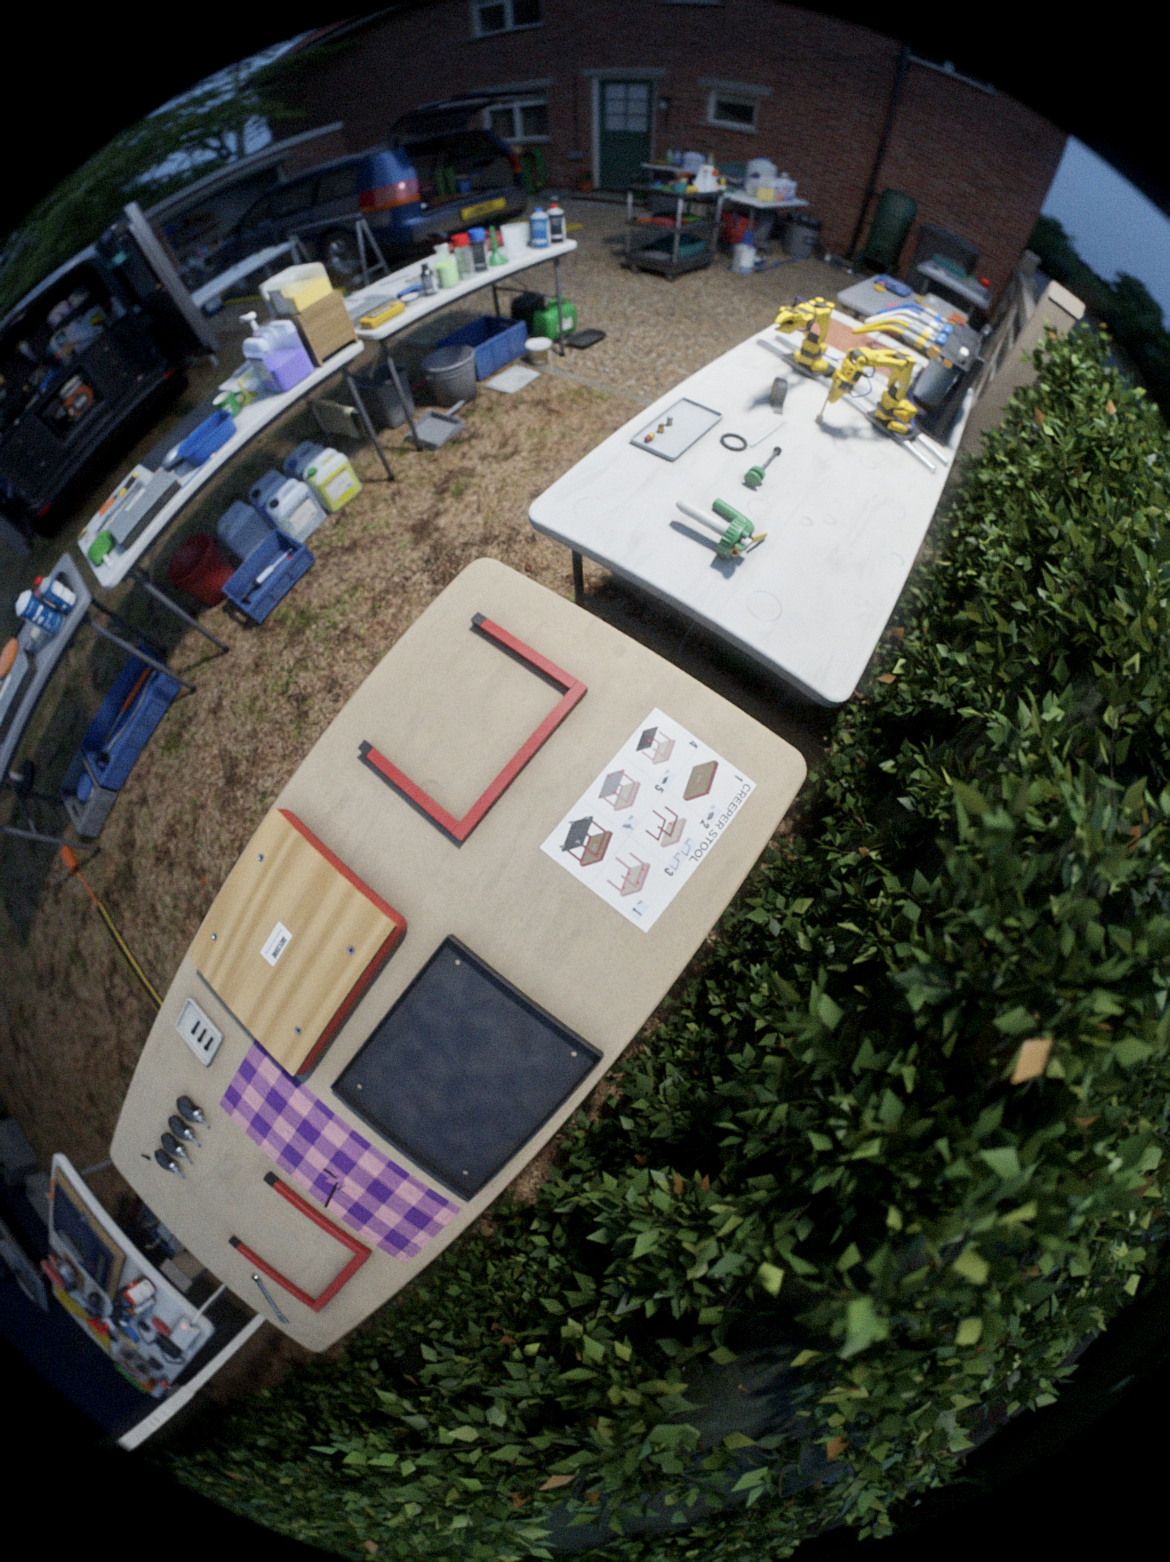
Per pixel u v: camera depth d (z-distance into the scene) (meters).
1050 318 0.610
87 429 1.597
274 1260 0.575
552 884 0.762
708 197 1.790
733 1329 0.308
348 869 0.739
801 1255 0.346
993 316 1.998
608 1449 0.144
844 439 0.991
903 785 0.953
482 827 0.781
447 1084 0.688
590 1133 1.118
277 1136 0.654
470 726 0.818
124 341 1.327
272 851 0.713
